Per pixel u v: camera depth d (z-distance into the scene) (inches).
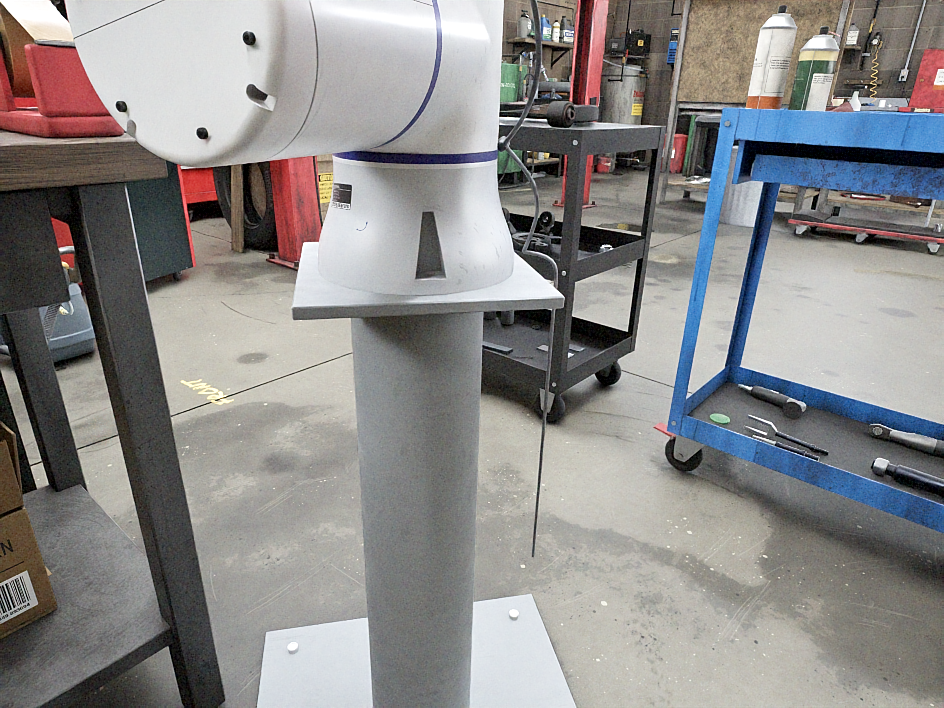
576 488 60.81
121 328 27.21
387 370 23.93
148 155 25.55
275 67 12.12
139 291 27.35
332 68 13.48
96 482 59.60
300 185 127.89
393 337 23.29
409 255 20.93
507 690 39.40
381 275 21.15
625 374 86.19
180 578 33.16
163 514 31.32
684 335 57.55
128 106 13.93
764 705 39.49
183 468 62.17
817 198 212.97
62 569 38.15
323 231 22.96
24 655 32.37
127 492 58.27
